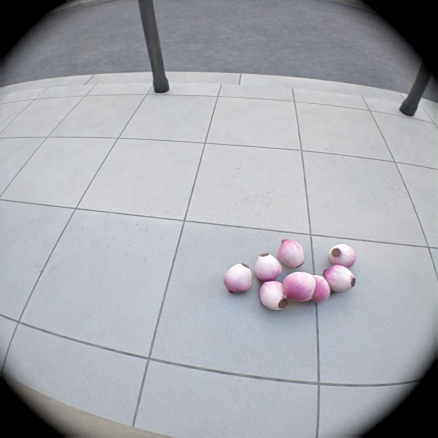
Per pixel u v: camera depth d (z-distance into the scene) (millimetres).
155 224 737
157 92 1228
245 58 1748
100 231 729
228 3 3155
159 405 464
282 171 853
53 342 539
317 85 1248
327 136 969
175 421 446
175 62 1745
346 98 1161
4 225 756
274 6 3018
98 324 567
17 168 932
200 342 540
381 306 564
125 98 1217
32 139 1052
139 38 2204
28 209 794
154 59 1085
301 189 801
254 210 756
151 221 744
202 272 640
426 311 543
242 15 2637
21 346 529
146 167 890
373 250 657
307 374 489
